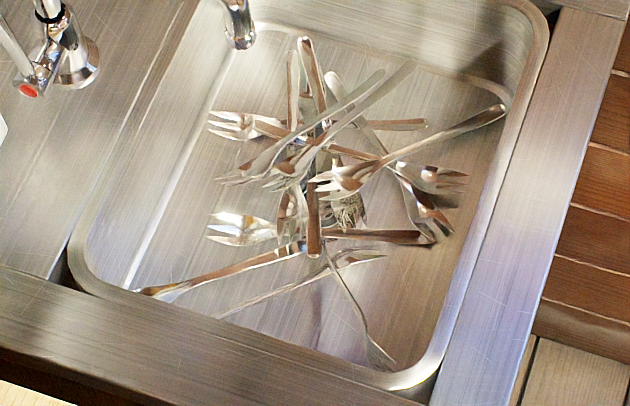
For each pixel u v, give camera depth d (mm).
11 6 1014
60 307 900
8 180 947
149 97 976
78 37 949
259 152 1085
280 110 1103
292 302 1023
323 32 1128
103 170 949
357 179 1048
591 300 1622
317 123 1067
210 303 1025
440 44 1081
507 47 1050
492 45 1056
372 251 1028
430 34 1073
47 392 963
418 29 1073
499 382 865
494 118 1082
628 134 1265
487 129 1087
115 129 963
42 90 927
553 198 925
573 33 987
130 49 994
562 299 1649
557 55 978
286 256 1036
